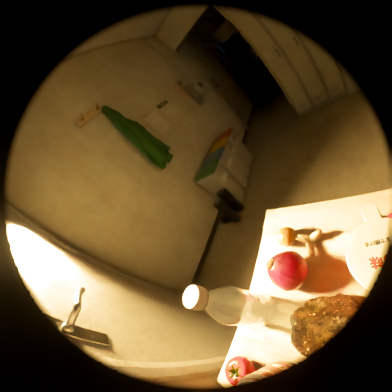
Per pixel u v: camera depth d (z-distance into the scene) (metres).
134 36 1.334
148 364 0.178
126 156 1.159
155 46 1.614
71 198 0.842
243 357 0.181
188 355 0.272
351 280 0.161
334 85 1.127
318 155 1.128
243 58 4.456
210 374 0.207
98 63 1.058
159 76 1.554
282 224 0.340
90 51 1.000
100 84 1.066
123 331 0.271
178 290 1.209
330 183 0.909
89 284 0.439
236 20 0.992
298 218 0.314
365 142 0.785
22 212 0.611
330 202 0.269
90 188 0.939
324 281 0.196
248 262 1.083
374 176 0.646
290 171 1.305
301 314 0.168
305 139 1.368
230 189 1.483
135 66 1.347
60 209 0.782
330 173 0.947
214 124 2.043
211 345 0.368
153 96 1.444
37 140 0.713
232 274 1.117
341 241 0.211
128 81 1.266
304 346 0.123
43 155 0.740
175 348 0.288
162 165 1.298
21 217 0.536
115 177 1.074
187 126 1.684
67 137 0.863
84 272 0.524
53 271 0.346
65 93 0.854
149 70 1.469
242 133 2.543
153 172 1.298
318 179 1.013
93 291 0.404
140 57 1.411
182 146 1.573
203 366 0.221
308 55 1.020
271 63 1.269
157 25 1.432
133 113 1.259
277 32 0.961
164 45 1.743
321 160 1.076
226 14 0.964
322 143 1.153
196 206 1.536
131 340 0.249
